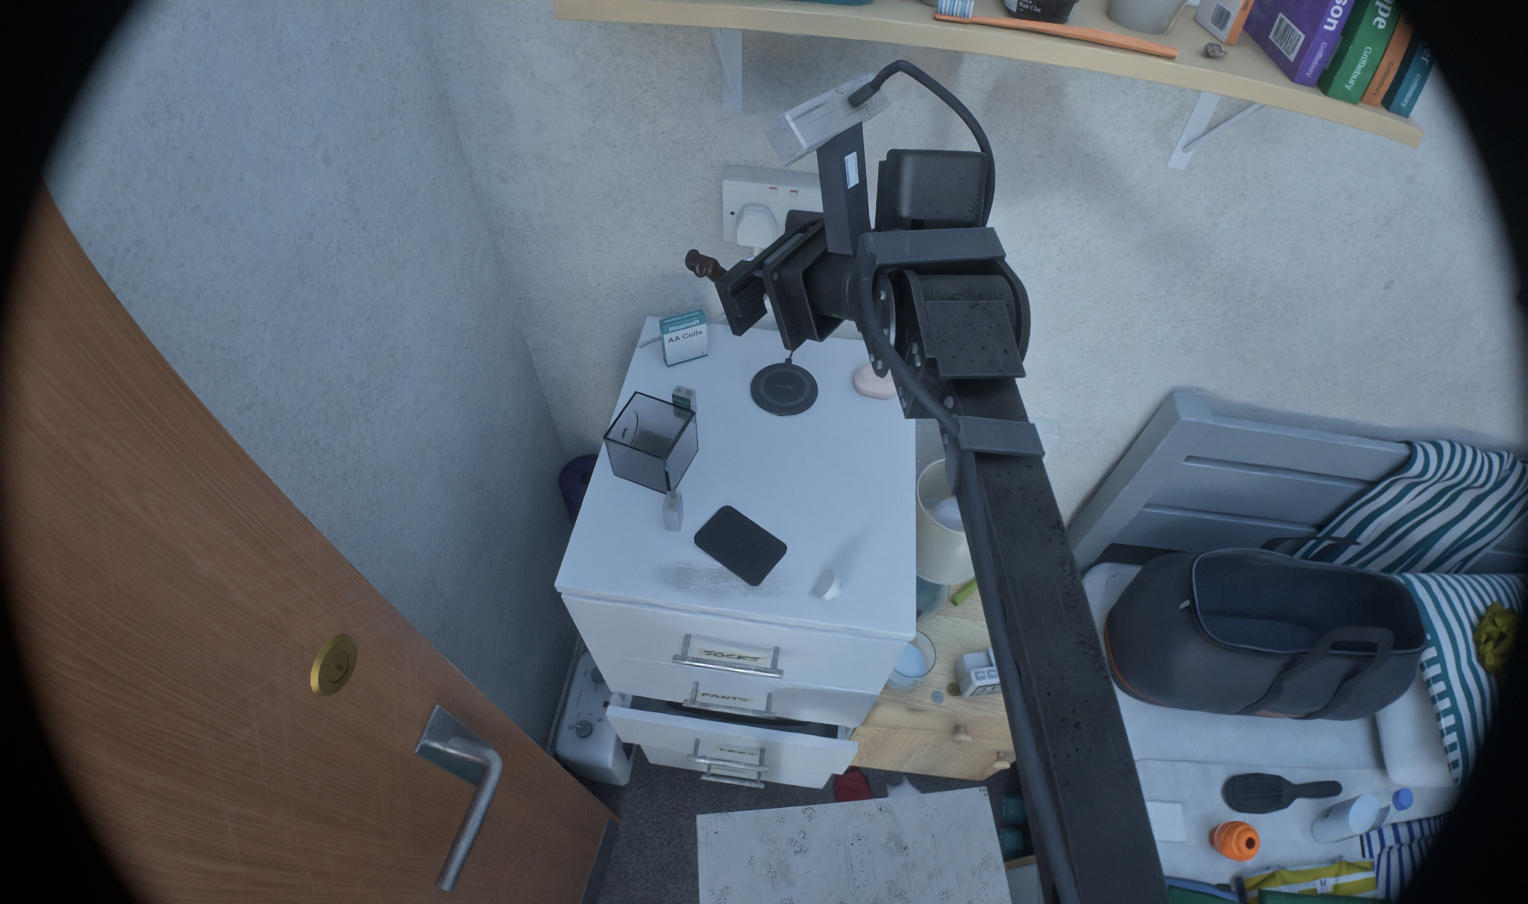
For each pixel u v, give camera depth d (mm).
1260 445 964
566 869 1069
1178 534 1182
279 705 378
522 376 1088
